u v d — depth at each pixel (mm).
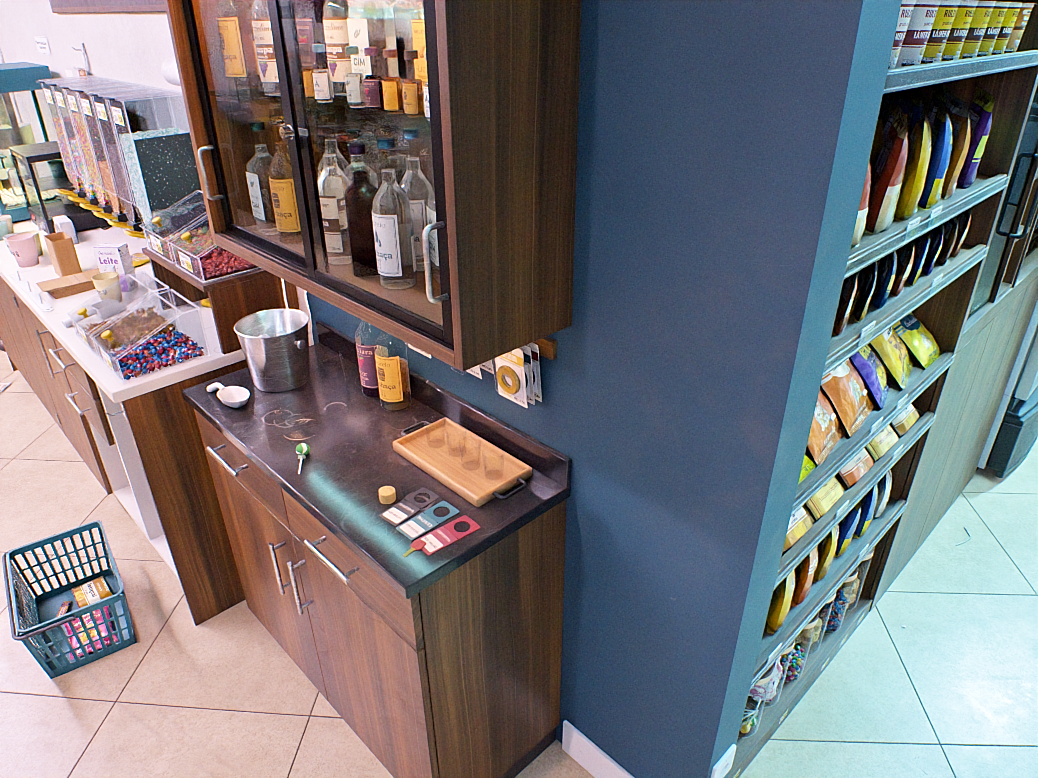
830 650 2169
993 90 1630
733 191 1026
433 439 1680
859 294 1458
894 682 2145
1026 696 2089
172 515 2146
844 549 1937
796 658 2058
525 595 1584
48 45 3254
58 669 2149
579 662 1764
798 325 1026
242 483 1844
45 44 3274
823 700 2094
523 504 1479
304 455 1629
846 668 2194
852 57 849
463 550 1358
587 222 1247
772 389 1095
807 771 1898
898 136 1194
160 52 2330
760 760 1929
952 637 2293
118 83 2675
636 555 1464
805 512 1563
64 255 2628
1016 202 1924
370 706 1724
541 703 1825
